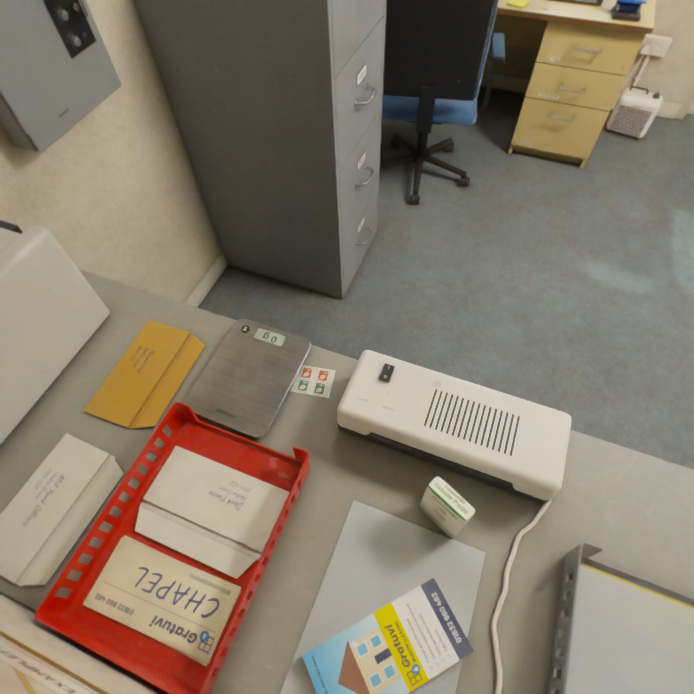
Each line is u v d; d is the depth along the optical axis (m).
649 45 2.550
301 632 0.654
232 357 0.888
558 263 2.212
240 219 1.948
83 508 0.752
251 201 1.833
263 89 1.409
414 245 2.304
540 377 1.879
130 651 0.643
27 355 0.806
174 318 0.966
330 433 0.816
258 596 0.680
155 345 0.924
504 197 2.480
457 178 2.577
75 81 1.155
